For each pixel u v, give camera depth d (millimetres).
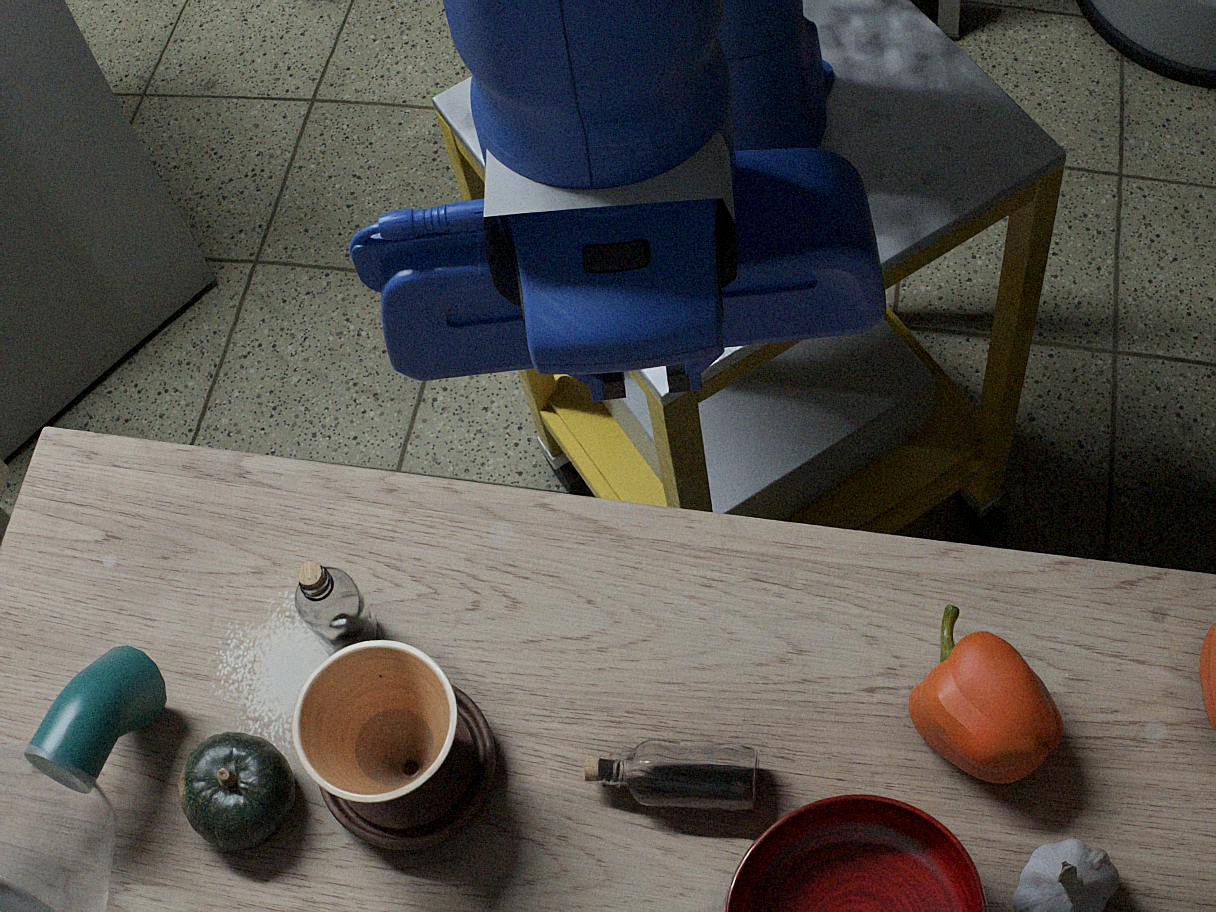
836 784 948
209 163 2379
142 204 2051
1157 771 925
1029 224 1388
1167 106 2230
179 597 1055
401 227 594
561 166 513
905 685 971
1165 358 2042
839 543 1020
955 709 893
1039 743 885
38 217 1926
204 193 2352
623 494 1796
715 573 1020
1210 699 906
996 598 990
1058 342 2071
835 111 1364
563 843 951
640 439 1767
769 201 602
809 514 1759
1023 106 2255
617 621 1013
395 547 1054
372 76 2418
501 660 1010
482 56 478
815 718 969
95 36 2548
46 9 1724
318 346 2199
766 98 1267
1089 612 978
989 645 901
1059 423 2017
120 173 1985
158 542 1076
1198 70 2216
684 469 1370
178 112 2437
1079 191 2177
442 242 604
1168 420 2000
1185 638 961
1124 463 1981
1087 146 2211
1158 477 1966
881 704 968
